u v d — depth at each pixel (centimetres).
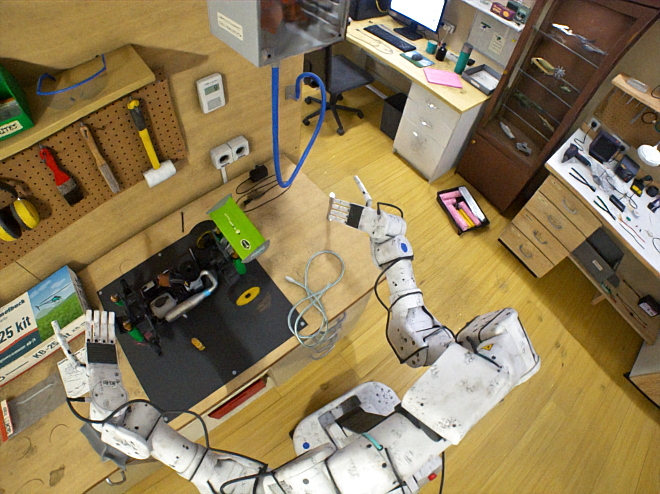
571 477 157.1
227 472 63.1
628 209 159.2
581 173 168.5
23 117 50.6
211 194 133.8
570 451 164.9
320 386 180.6
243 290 100.7
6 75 51.7
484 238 242.1
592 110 182.6
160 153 102.6
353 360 189.7
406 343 85.8
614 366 195.5
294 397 176.2
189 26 78.9
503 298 217.9
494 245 239.7
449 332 87.6
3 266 82.5
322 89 111.8
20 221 71.5
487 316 69.1
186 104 98.6
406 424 48.3
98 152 82.9
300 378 181.9
